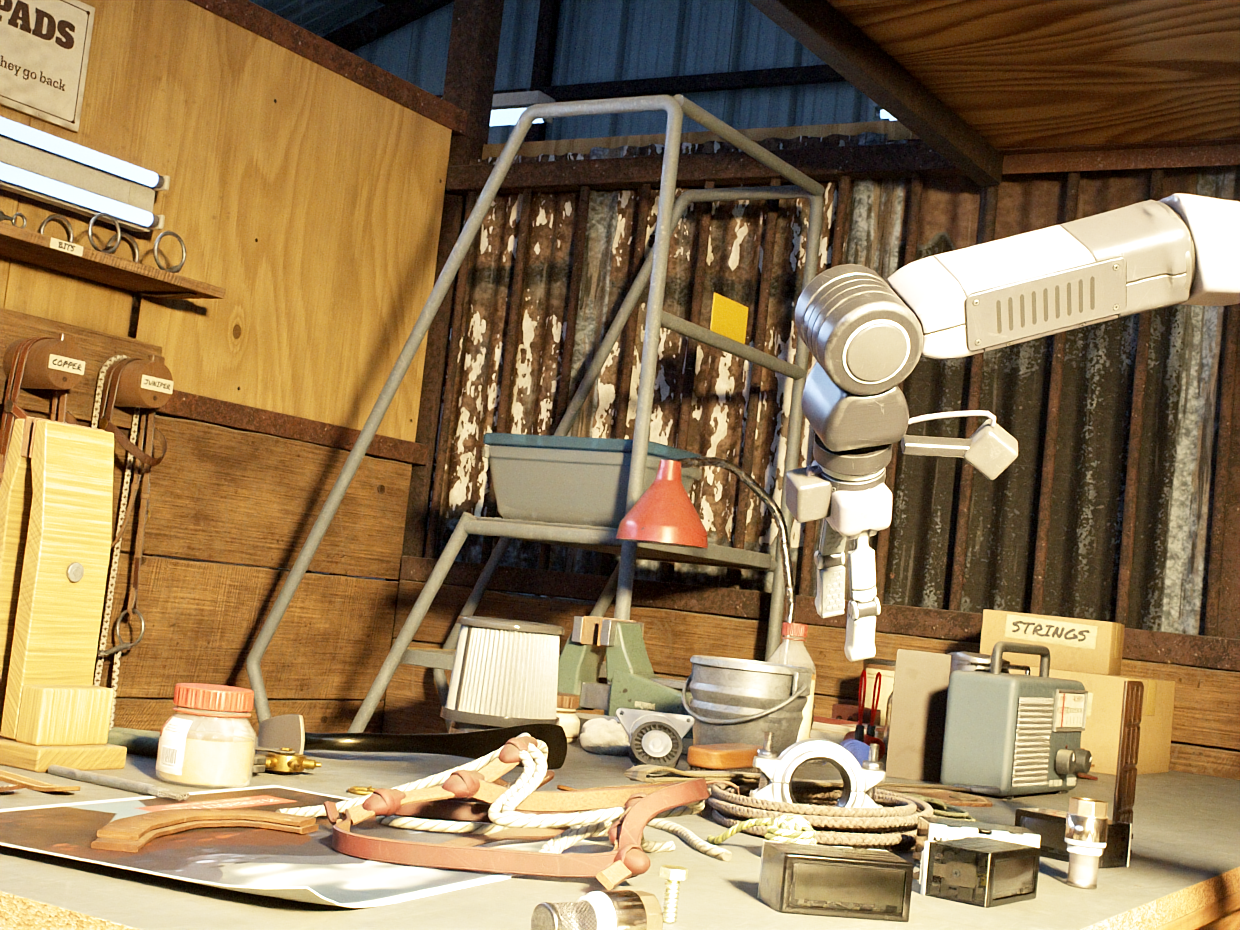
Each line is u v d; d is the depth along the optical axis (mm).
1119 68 2827
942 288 939
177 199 3382
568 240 4014
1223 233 958
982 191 3506
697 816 1622
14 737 1463
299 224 3687
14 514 1510
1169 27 2619
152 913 927
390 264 3957
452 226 4158
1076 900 1344
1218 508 3112
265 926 925
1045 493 3281
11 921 937
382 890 1061
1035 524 3349
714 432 3739
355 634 3915
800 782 1693
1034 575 3273
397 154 3960
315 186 3725
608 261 3936
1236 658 3045
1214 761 3045
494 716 1981
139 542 3235
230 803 1366
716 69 7602
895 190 3588
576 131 7954
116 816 1238
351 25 8684
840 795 1722
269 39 3576
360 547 3916
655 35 7788
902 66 2935
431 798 1293
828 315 940
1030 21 2657
